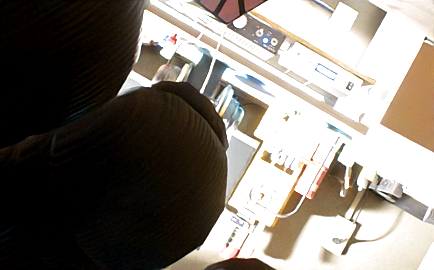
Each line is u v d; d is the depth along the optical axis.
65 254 0.058
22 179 0.059
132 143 0.056
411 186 1.330
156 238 0.057
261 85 1.991
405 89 0.906
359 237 2.642
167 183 0.056
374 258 2.647
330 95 2.630
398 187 2.272
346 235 2.538
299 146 2.309
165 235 0.057
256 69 1.944
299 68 2.000
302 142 2.309
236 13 0.365
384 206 2.649
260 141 2.489
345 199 2.637
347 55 2.634
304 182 2.299
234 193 2.603
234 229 2.438
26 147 0.061
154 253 0.058
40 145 0.060
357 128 1.968
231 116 1.990
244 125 2.604
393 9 0.462
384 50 2.342
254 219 2.430
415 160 1.022
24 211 0.058
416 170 1.108
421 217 2.629
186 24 1.927
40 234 0.058
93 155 0.057
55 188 0.058
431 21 0.446
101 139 0.057
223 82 2.471
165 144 0.057
